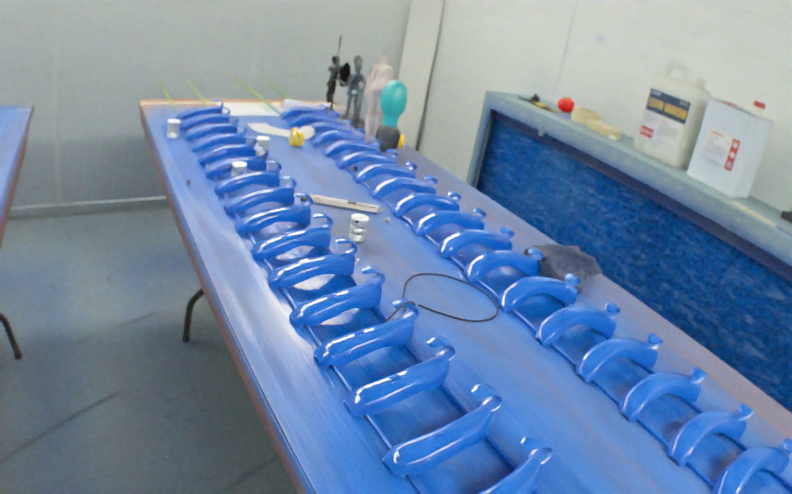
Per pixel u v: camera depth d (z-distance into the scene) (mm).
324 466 588
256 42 2683
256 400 703
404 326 799
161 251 2418
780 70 1432
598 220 1896
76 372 1617
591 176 1908
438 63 3040
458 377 776
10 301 1843
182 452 1445
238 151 1385
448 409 711
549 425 709
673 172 1592
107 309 1954
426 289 988
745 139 1418
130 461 1365
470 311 946
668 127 1651
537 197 2153
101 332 1827
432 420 687
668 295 1657
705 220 1519
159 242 2487
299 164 1469
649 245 1713
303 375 723
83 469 1291
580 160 1929
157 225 2633
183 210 1101
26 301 1870
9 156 1203
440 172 1616
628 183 1765
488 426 653
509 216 1392
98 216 2601
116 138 2547
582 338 923
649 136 1718
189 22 2468
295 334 802
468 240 1131
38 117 2289
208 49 2581
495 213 1393
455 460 629
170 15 2404
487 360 825
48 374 1571
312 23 2782
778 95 1454
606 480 624
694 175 1595
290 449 608
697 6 1662
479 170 2450
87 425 1435
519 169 2227
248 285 896
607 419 734
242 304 844
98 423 1455
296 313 822
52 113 2319
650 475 637
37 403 1448
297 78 2891
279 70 2820
